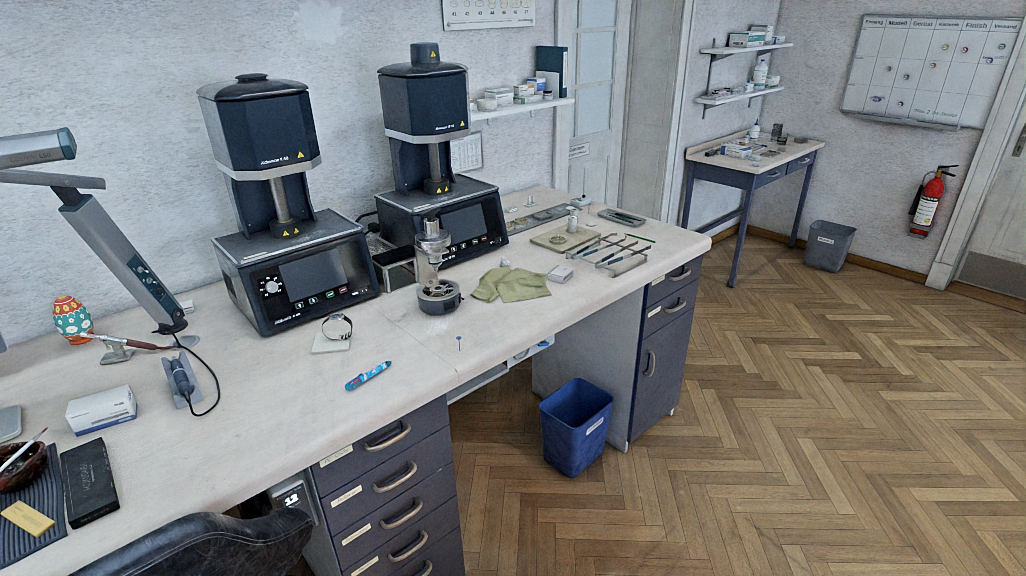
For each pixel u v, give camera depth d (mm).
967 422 2463
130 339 1426
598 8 3117
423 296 1588
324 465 1208
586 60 3200
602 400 2282
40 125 1384
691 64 3302
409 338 1497
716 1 3252
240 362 1409
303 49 1767
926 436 2393
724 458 2314
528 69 2445
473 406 2655
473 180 2069
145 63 1492
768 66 3990
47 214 1459
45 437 1164
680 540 1964
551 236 2095
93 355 1448
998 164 3299
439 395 1345
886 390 2686
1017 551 1868
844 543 1929
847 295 3564
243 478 1059
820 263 3892
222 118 1329
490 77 2318
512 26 2287
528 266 1892
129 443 1146
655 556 1909
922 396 2637
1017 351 2951
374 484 1332
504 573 1864
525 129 2561
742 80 3797
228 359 1422
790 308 3430
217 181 1730
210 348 1470
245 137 1349
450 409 2638
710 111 3646
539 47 2397
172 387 1296
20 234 1433
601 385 2314
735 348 3048
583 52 3160
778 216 4325
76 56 1385
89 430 1172
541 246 2042
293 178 1651
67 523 962
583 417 2405
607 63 3333
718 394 2695
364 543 1388
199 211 1724
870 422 2485
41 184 1141
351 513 1318
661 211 3636
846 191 3876
